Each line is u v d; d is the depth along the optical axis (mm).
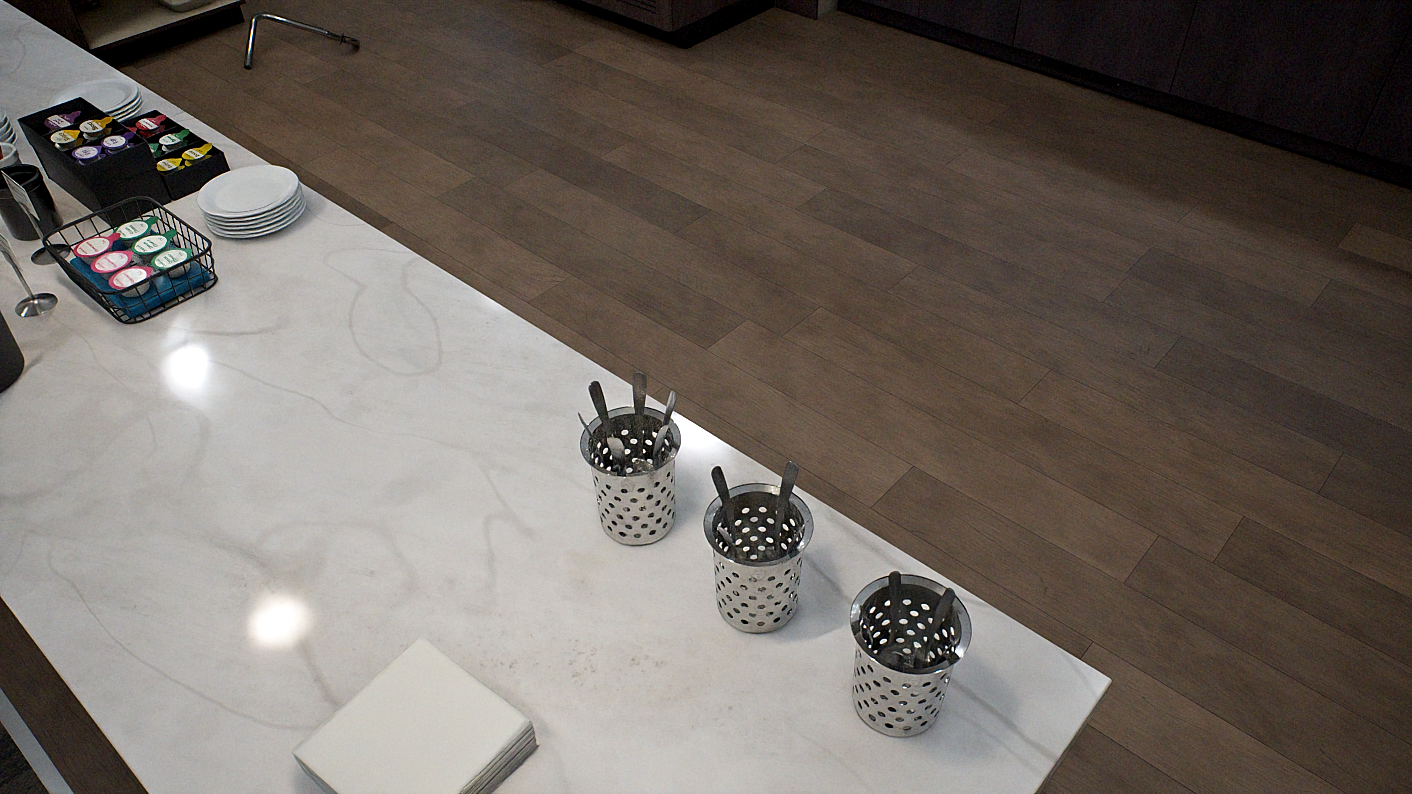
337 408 1431
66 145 1770
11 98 2152
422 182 3541
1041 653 1123
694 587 1195
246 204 1736
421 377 1477
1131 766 1935
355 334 1552
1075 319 2929
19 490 1326
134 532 1270
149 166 1779
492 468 1341
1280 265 3106
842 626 1152
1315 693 2042
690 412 2670
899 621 1156
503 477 1329
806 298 3022
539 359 1502
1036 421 2625
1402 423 2599
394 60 4265
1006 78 4055
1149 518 2382
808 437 2595
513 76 4137
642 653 1131
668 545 1242
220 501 1306
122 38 4182
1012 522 2379
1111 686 2061
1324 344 2831
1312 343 2835
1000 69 4115
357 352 1520
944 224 3298
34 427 1412
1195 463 2508
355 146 3735
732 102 3942
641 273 3127
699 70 4151
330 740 1008
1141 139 3682
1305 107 3429
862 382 2745
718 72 4135
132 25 4277
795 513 1118
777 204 3402
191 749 1054
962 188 3457
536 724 1069
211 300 1621
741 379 2762
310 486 1323
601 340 2893
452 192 3490
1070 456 2532
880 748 1043
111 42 4154
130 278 1585
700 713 1076
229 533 1267
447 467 1344
